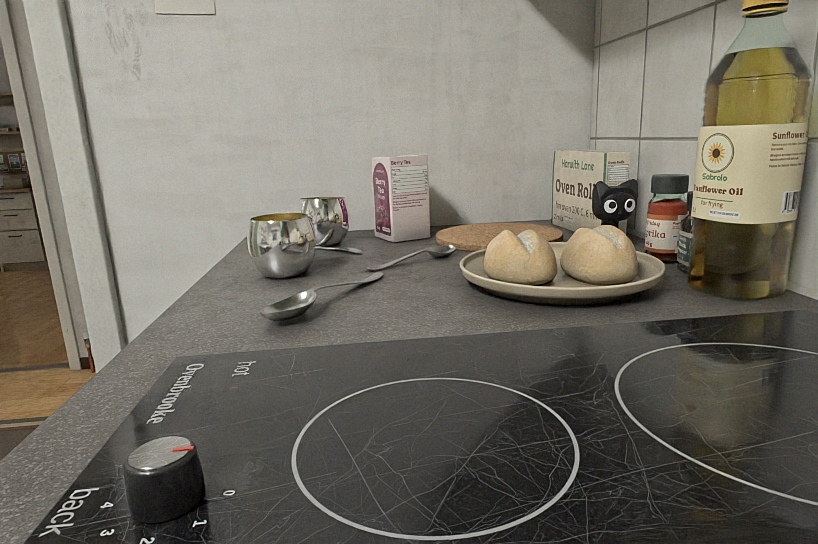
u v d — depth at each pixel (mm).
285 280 631
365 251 773
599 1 888
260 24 859
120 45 845
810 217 499
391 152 928
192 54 859
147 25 842
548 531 213
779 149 458
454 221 969
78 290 2611
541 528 214
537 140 949
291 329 468
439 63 901
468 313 491
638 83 783
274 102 889
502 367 362
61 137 849
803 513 217
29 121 2394
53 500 253
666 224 623
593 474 246
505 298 530
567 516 220
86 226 885
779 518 215
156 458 229
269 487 246
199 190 910
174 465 225
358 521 222
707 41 627
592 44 920
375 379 351
